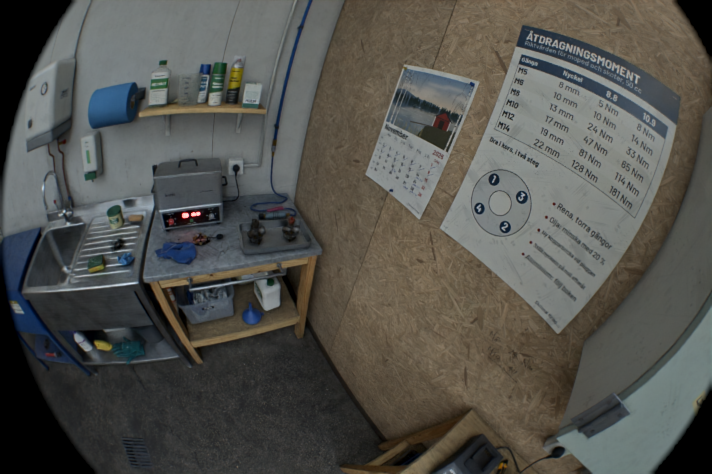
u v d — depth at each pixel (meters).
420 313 0.730
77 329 0.332
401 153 0.722
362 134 0.875
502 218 0.492
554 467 0.268
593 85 0.265
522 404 0.430
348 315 1.111
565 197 0.369
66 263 0.458
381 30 0.713
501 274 0.504
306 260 1.121
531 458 0.350
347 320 1.127
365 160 0.877
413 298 0.750
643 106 0.182
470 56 0.480
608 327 0.258
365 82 0.826
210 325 1.069
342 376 1.295
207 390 0.942
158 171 0.705
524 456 0.373
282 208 1.180
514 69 0.398
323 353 1.486
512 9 0.343
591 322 0.319
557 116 0.351
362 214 0.927
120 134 0.601
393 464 0.616
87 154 0.444
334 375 1.382
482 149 0.509
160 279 0.644
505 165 0.469
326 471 0.781
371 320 0.958
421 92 0.625
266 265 0.986
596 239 0.319
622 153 0.252
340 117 0.988
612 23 0.157
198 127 0.895
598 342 0.259
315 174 1.232
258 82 0.955
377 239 0.869
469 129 0.531
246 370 1.184
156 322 0.705
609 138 0.269
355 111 0.896
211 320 1.098
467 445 0.412
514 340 0.474
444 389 0.659
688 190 0.120
